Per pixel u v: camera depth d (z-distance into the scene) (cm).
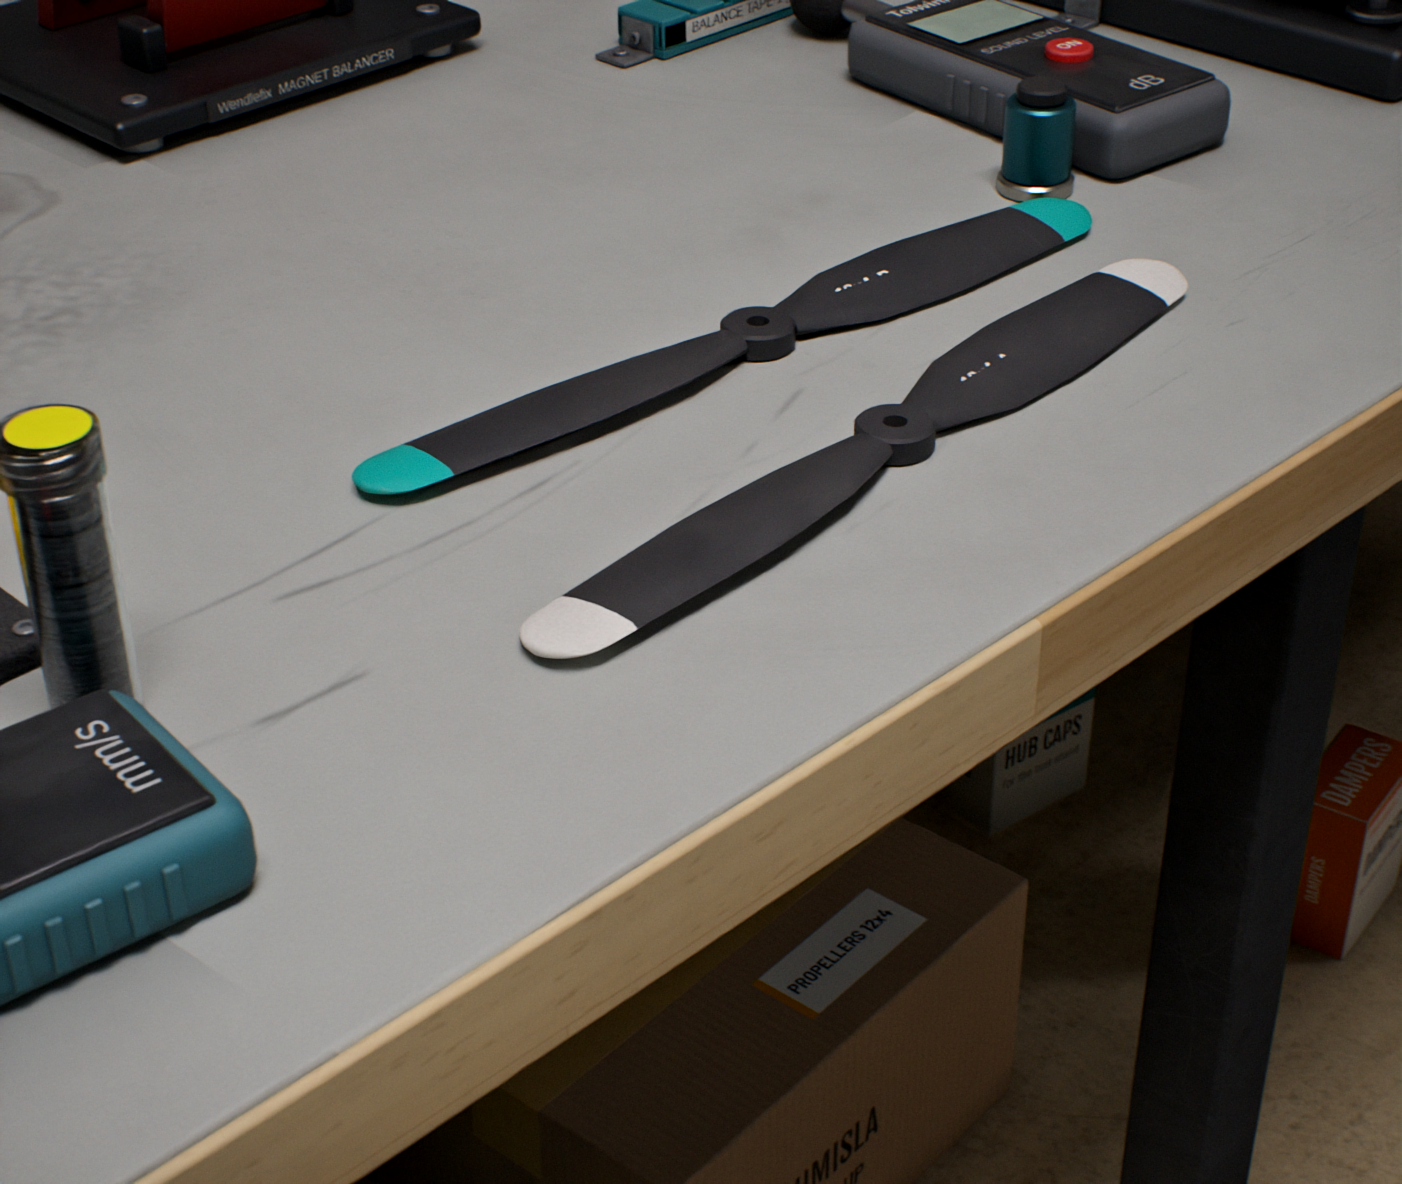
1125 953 143.2
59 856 47.6
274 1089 45.9
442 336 73.9
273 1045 46.8
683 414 69.2
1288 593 78.0
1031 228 78.4
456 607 60.4
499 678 57.7
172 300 76.6
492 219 81.7
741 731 55.6
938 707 57.3
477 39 97.7
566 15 100.1
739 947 120.5
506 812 53.1
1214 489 64.8
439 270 78.2
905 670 57.6
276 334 74.3
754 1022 115.8
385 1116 48.0
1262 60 92.5
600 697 56.9
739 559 60.5
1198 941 88.0
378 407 69.9
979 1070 128.9
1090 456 66.5
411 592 61.1
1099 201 82.0
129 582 61.8
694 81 92.9
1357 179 83.2
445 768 54.5
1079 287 74.1
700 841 52.2
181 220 82.1
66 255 79.8
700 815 52.9
